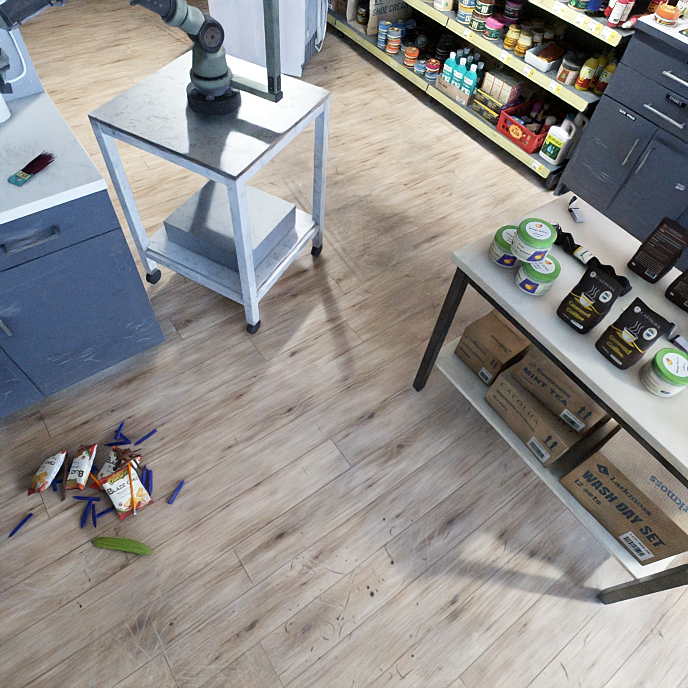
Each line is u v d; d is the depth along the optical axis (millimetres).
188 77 1680
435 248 2417
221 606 1477
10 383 1580
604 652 1478
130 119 1518
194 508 1634
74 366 1698
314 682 1386
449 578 1568
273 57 1400
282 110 1605
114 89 3013
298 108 1618
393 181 2691
